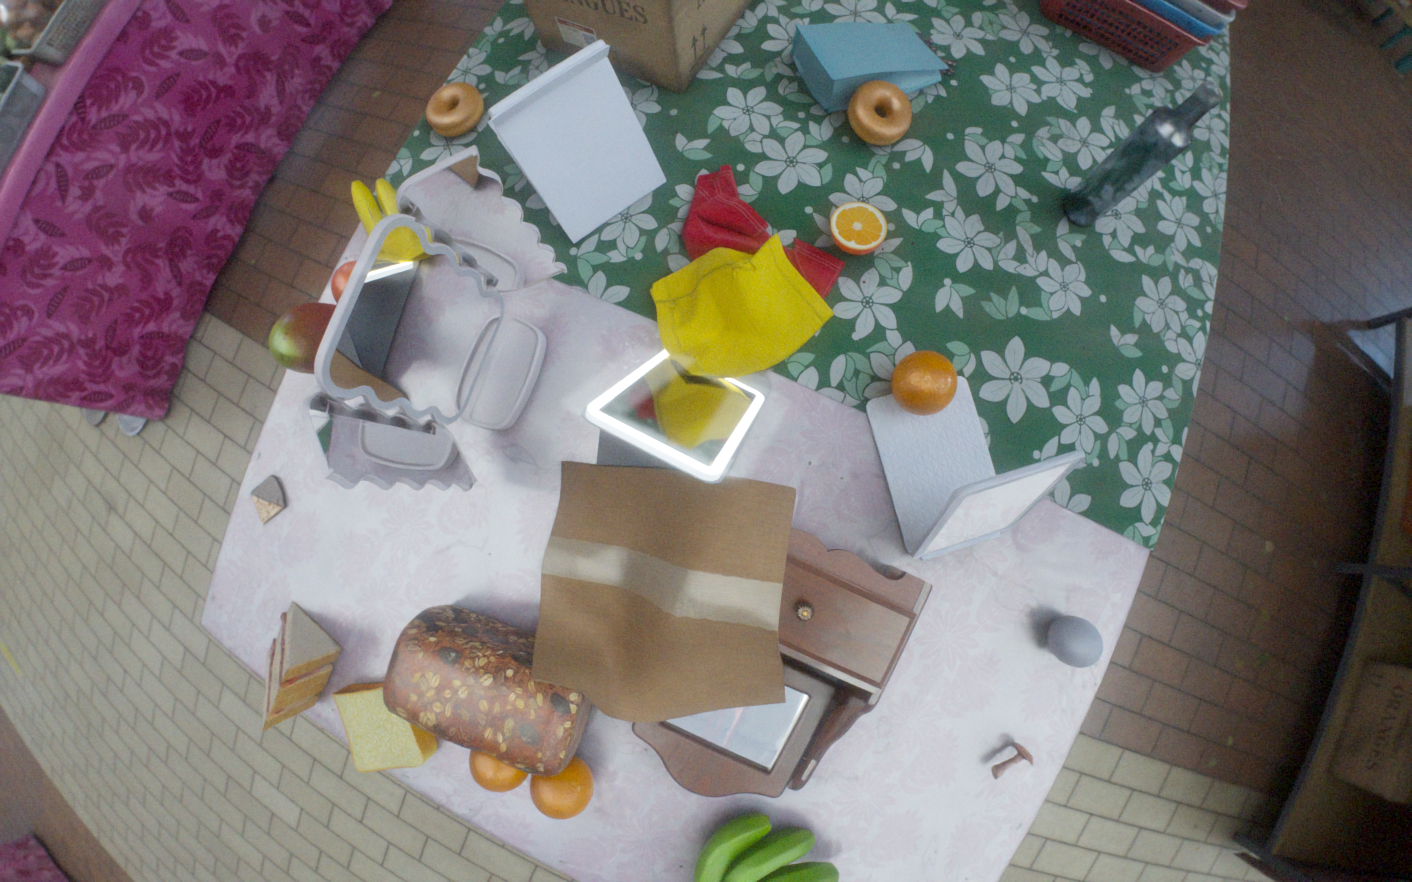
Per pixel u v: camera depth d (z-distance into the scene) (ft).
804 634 1.572
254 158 4.776
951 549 1.986
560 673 1.685
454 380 1.803
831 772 1.928
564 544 1.961
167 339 4.645
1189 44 1.920
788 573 1.593
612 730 1.971
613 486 1.917
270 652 1.999
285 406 2.162
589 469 1.966
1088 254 2.121
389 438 1.488
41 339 3.101
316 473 2.122
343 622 2.045
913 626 1.597
